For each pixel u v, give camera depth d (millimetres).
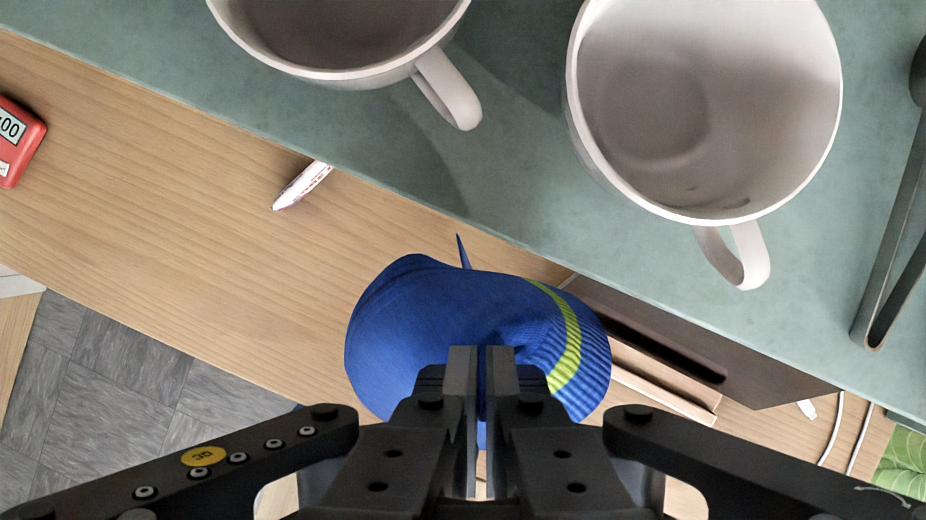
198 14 232
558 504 70
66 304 1491
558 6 236
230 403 1515
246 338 609
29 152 580
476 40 236
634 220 241
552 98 238
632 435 100
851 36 239
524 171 239
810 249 243
